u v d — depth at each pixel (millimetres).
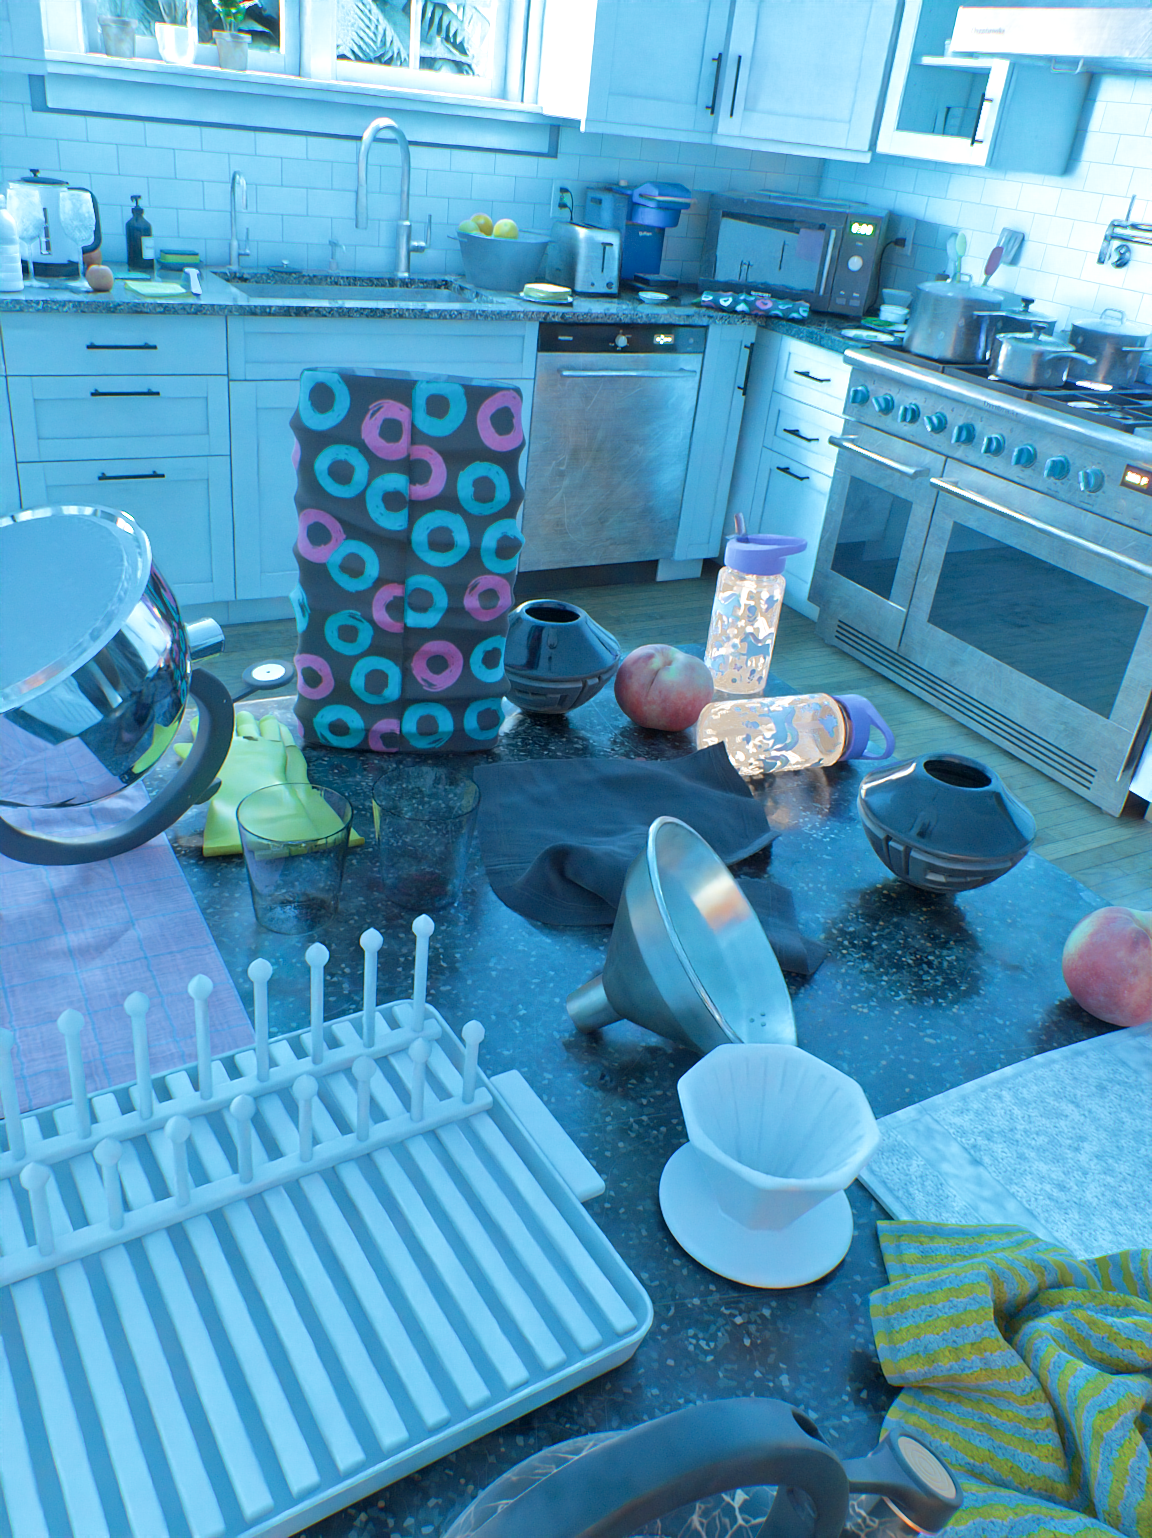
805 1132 682
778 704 1122
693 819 1033
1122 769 2978
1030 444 3012
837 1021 842
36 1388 524
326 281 3634
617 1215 675
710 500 4124
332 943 860
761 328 3922
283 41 3478
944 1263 659
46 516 832
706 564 4490
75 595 767
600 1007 782
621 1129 732
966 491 3141
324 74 3478
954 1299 583
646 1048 798
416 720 1091
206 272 3438
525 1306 582
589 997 787
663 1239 664
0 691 721
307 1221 641
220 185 3475
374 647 1053
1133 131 3350
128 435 3116
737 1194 633
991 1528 515
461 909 911
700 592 4222
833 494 3676
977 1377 568
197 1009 635
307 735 1101
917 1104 771
